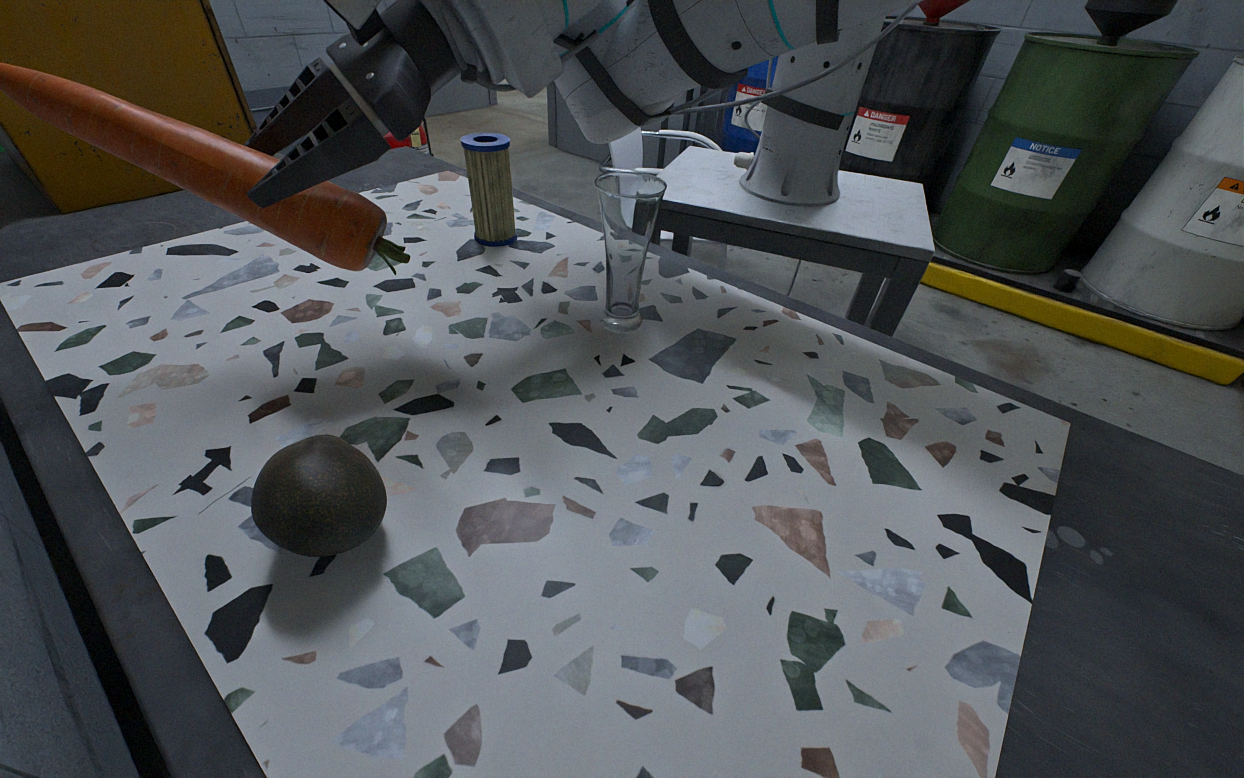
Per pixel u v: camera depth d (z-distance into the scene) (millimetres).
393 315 498
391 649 264
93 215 638
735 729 244
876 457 386
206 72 772
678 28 412
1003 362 2082
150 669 253
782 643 276
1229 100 1800
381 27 347
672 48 426
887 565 316
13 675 216
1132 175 2386
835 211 759
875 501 354
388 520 322
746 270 2588
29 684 222
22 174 830
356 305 508
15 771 180
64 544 382
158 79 736
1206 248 1917
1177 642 291
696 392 433
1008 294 2343
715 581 302
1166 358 2096
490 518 327
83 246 576
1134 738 252
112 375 412
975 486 369
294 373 425
